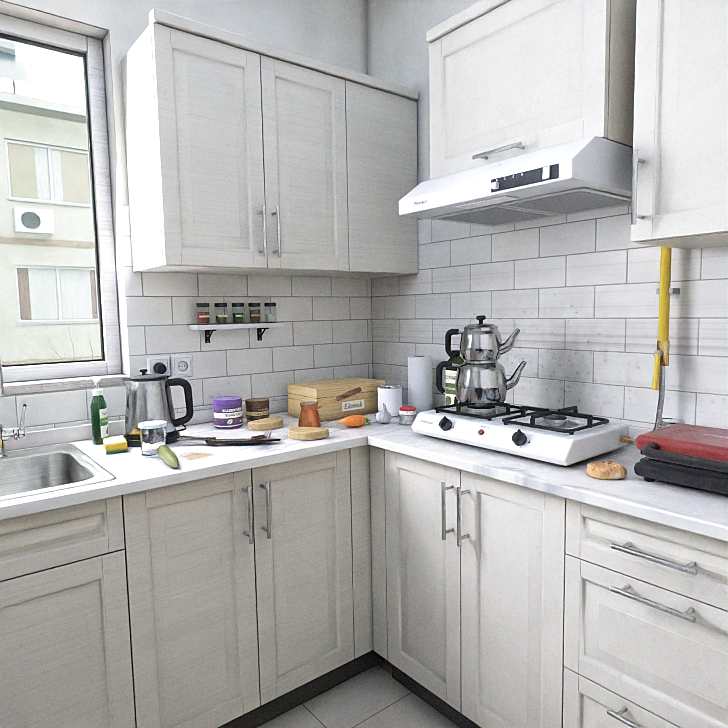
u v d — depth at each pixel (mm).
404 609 1844
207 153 1774
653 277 1631
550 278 1893
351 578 1907
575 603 1342
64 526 1349
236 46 1810
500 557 1511
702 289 1533
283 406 2344
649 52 1292
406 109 2274
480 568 1578
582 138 1433
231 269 1944
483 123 1670
